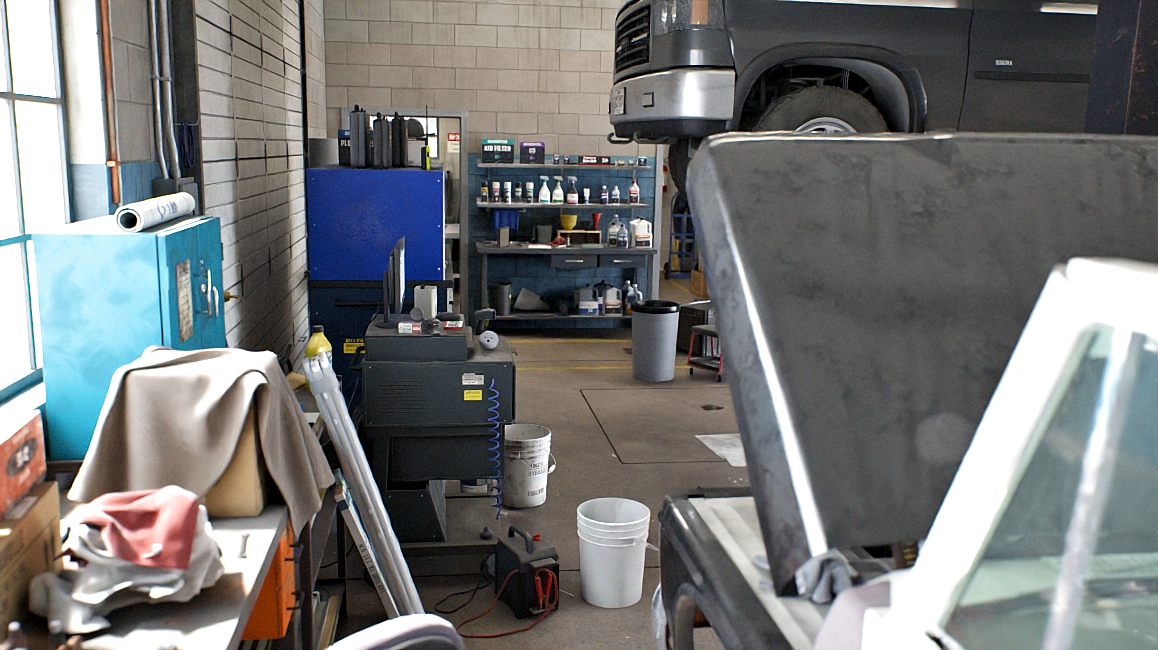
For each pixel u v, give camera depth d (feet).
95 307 8.442
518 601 12.506
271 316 19.294
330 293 16.263
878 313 6.149
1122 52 14.920
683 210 48.462
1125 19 14.851
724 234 6.752
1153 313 3.086
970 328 6.129
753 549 7.449
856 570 7.062
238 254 16.182
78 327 8.453
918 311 6.190
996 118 17.146
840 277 6.335
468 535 13.670
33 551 6.403
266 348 18.743
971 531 3.959
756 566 7.119
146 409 7.693
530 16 30.786
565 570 14.043
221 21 15.004
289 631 8.932
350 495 12.049
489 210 31.423
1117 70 15.032
